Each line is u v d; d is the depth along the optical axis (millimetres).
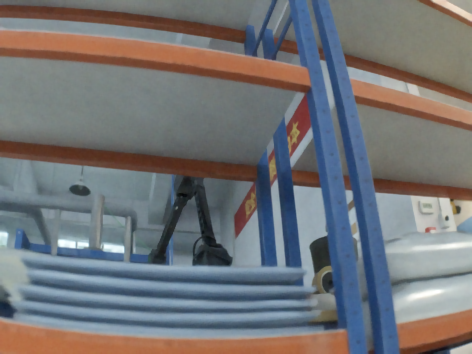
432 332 718
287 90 976
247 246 6363
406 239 918
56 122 1002
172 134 1095
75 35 776
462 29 1512
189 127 1075
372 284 739
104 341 549
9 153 1031
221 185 7721
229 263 1235
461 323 748
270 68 891
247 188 6598
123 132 1069
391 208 2876
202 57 847
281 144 1323
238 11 1439
